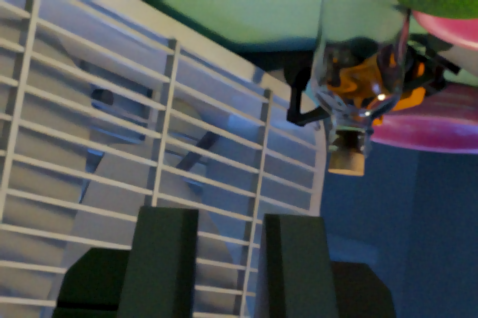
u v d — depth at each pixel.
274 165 0.671
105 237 0.527
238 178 0.686
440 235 1.294
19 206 0.432
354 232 1.150
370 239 1.196
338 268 0.097
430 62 0.508
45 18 0.489
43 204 0.442
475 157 1.290
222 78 0.536
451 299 1.267
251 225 0.573
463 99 0.583
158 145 0.486
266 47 0.573
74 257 0.512
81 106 0.430
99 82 0.440
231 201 0.685
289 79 0.563
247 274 0.569
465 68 0.463
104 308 0.088
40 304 0.412
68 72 0.425
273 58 0.578
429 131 0.688
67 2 0.421
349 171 0.372
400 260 1.294
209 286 0.586
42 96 0.410
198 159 0.661
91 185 0.527
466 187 1.288
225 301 0.597
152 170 0.484
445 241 1.289
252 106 0.649
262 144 0.580
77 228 0.516
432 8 0.276
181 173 0.504
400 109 0.530
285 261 0.090
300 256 0.091
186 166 0.648
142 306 0.082
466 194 1.286
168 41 0.500
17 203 0.431
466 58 0.452
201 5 0.504
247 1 0.486
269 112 0.585
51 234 0.416
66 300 0.088
